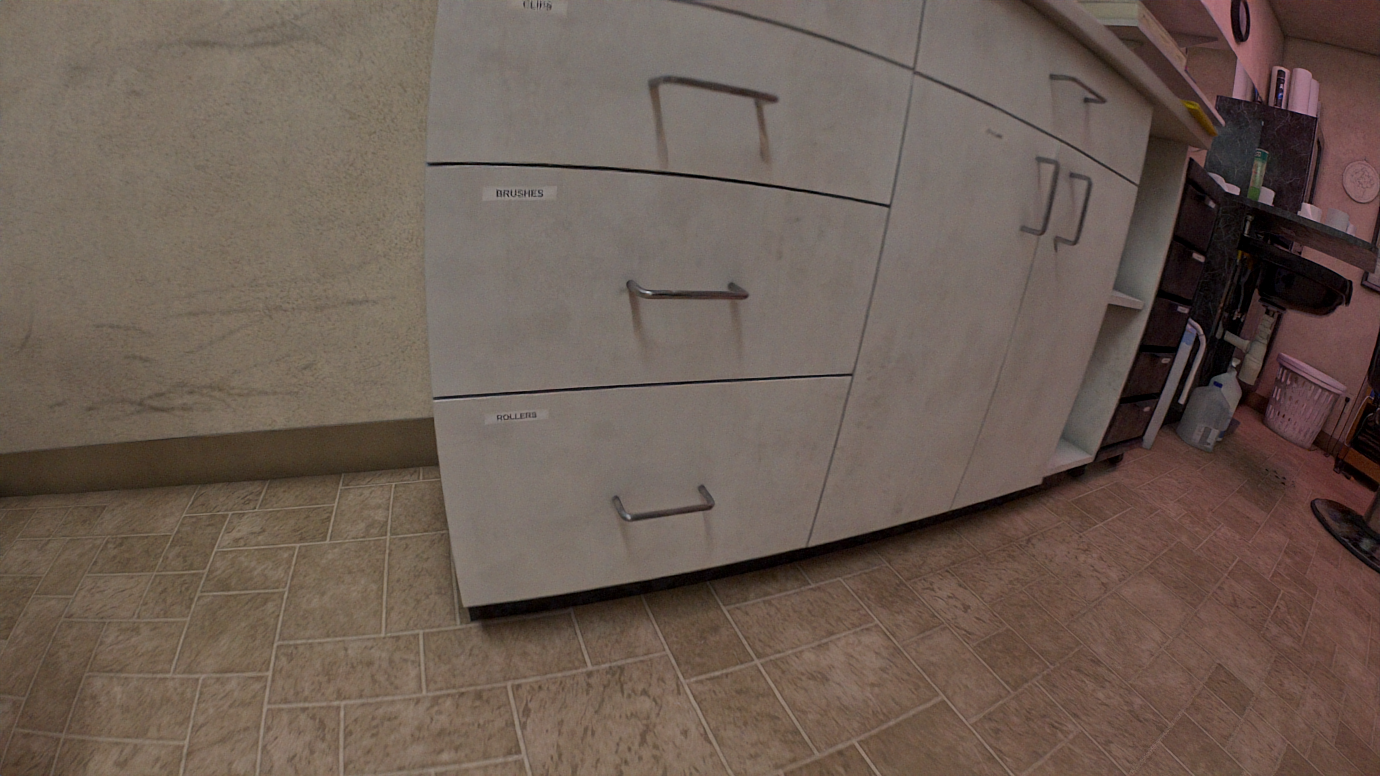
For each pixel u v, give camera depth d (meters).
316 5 0.530
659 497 0.580
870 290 0.568
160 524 0.633
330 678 0.514
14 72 0.291
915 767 0.526
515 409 0.469
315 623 0.577
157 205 0.541
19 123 0.337
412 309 0.813
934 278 0.599
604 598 0.721
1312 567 0.902
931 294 0.608
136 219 0.530
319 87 0.594
